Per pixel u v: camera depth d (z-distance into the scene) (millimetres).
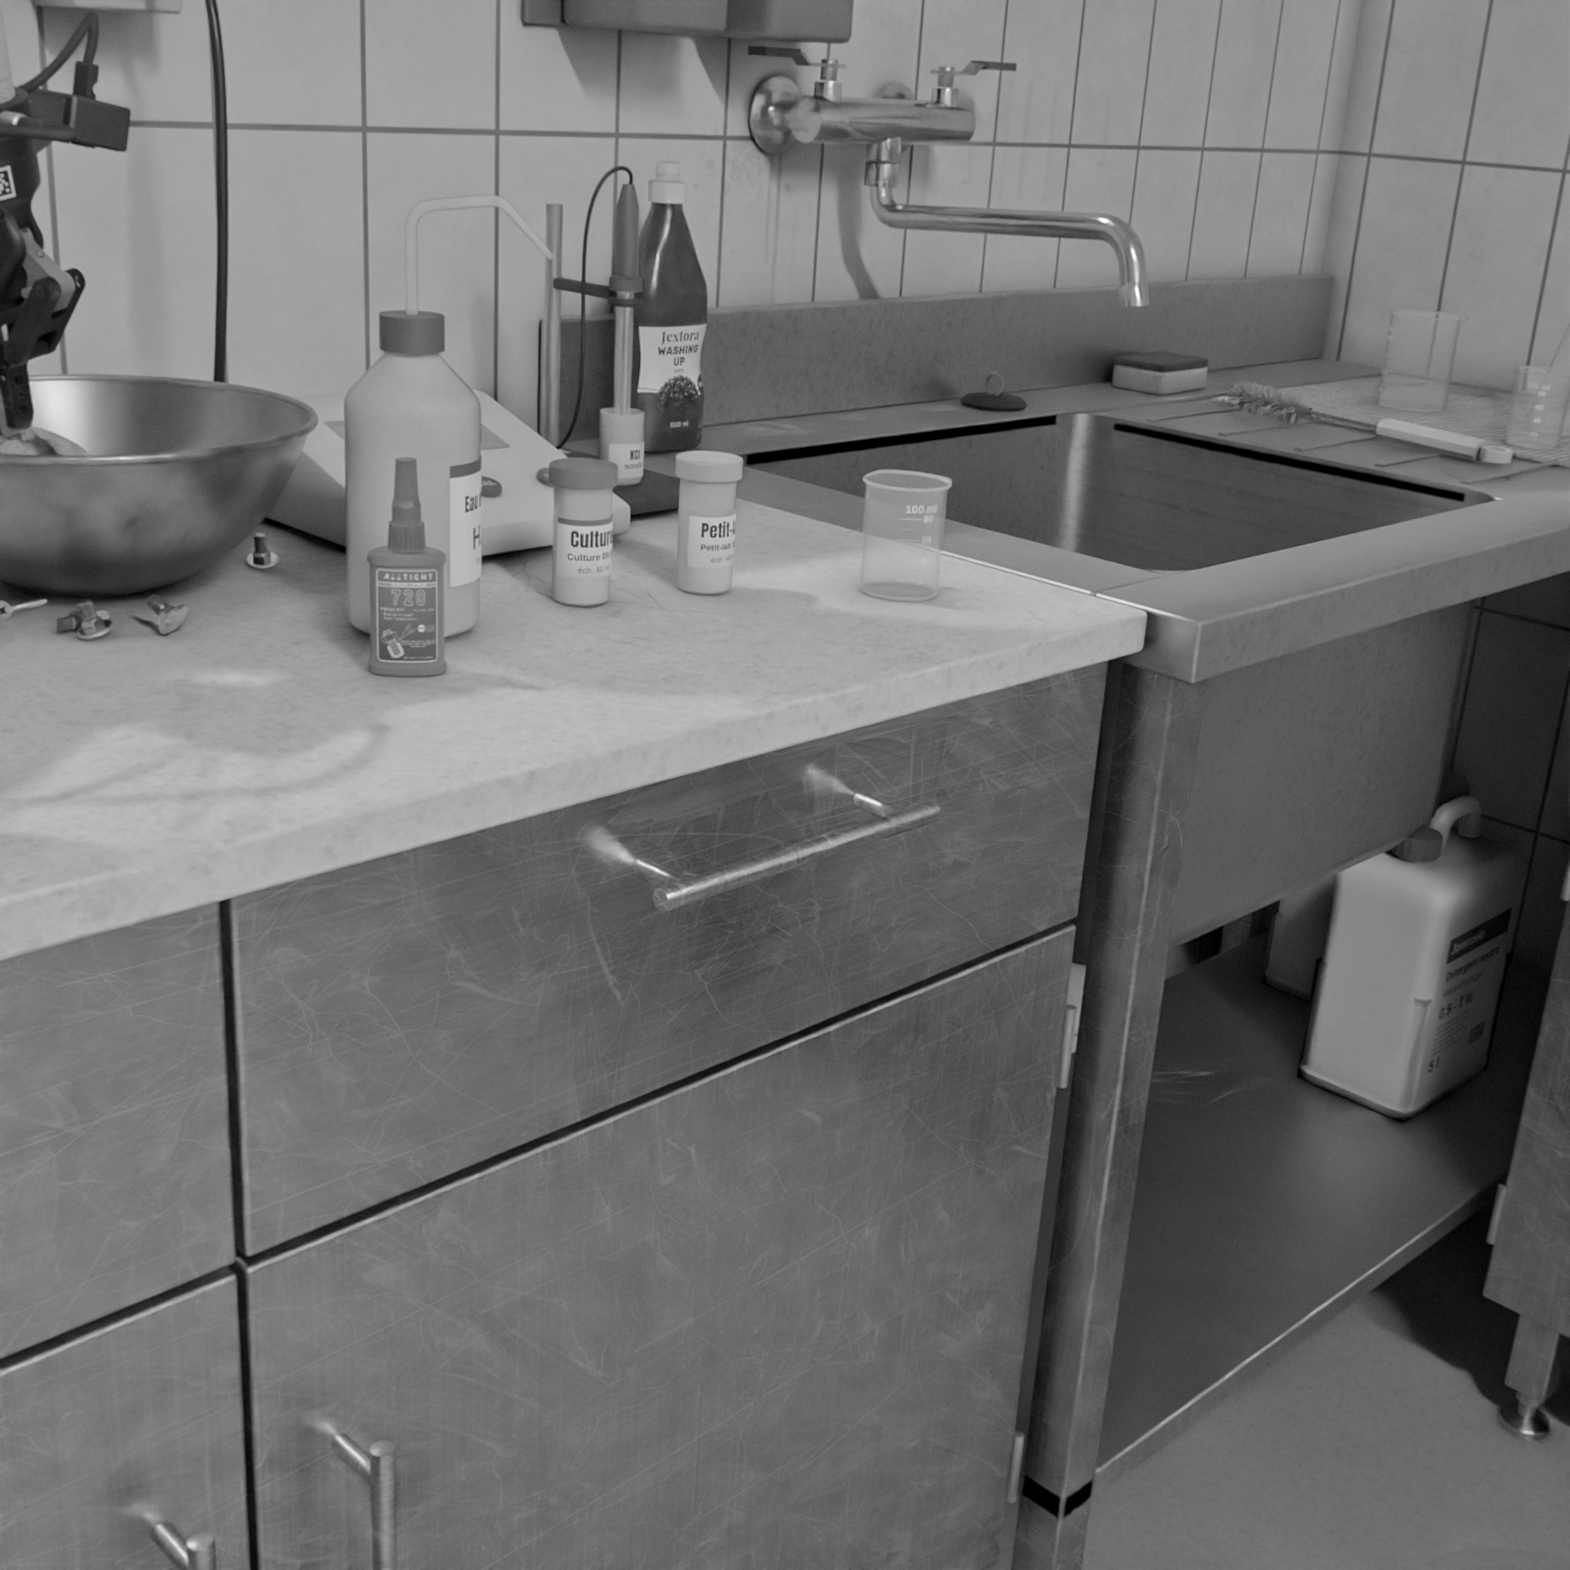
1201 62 2102
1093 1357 1411
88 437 1201
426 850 881
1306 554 1378
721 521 1162
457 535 1036
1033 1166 1340
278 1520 936
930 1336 1309
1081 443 1914
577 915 961
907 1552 1371
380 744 898
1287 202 2296
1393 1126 1990
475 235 1517
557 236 1389
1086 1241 1373
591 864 957
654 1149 1053
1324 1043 2036
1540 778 2326
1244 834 1469
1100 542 1937
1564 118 2149
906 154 1826
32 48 1243
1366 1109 2020
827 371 1799
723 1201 1108
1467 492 1655
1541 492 1652
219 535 1068
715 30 1500
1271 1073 2082
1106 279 2095
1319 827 1553
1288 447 1812
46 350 1022
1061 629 1153
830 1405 1248
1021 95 1915
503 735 919
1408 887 1929
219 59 1150
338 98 1402
